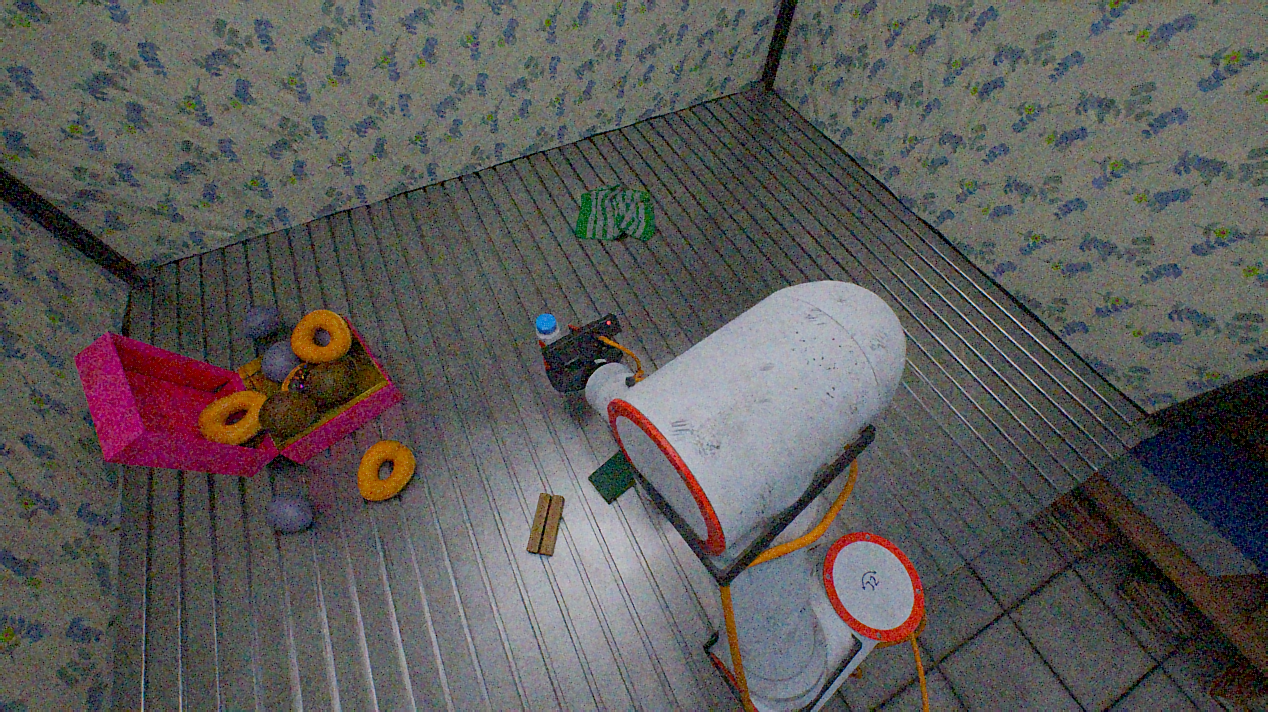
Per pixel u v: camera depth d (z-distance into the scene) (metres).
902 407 0.909
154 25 0.769
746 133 1.351
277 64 0.879
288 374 0.842
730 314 1.018
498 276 1.064
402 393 0.910
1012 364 0.966
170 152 0.914
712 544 0.273
